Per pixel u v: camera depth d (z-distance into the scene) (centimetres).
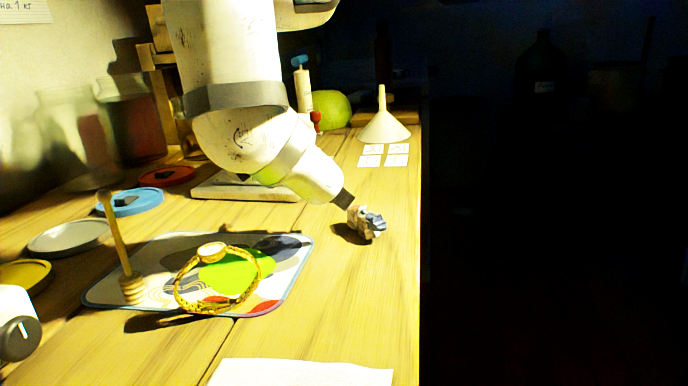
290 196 59.2
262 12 31.6
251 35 31.3
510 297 173.9
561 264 192.5
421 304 174.4
